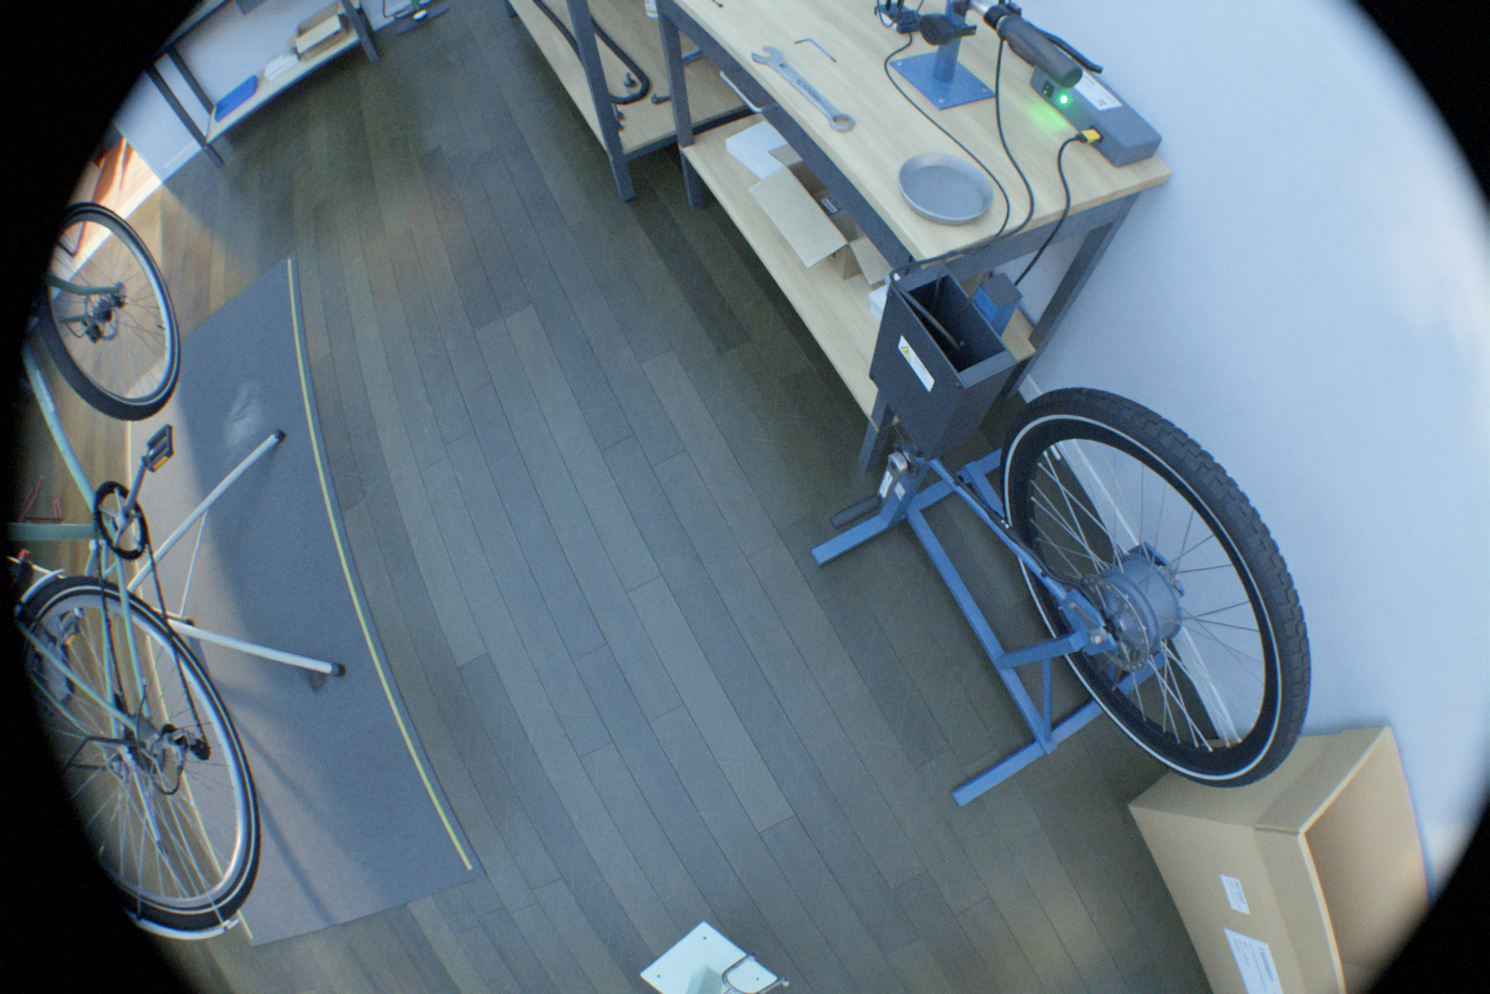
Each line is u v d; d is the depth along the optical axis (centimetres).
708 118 158.1
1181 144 75.1
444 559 145.9
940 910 123.6
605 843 128.5
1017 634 140.5
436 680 138.0
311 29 186.2
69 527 71.2
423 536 147.5
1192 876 108.0
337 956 115.9
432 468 152.2
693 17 91.0
